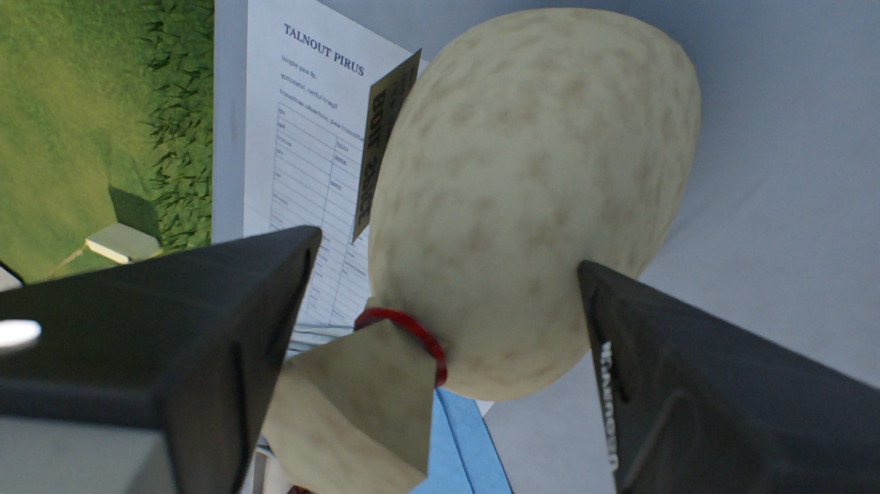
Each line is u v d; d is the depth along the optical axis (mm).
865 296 181
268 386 73
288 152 282
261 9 238
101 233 2009
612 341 82
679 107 119
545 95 99
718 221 191
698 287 209
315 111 256
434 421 341
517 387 118
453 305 100
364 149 149
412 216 105
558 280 101
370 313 103
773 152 170
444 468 368
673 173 124
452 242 98
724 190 184
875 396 58
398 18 208
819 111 158
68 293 54
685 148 126
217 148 312
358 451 81
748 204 182
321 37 230
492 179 97
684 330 70
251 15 242
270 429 94
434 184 103
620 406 75
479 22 193
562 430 300
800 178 170
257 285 64
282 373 79
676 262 208
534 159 96
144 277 61
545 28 112
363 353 89
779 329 202
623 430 73
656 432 65
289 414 86
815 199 171
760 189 178
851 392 58
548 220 97
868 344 189
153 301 55
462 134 103
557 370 119
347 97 242
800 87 157
